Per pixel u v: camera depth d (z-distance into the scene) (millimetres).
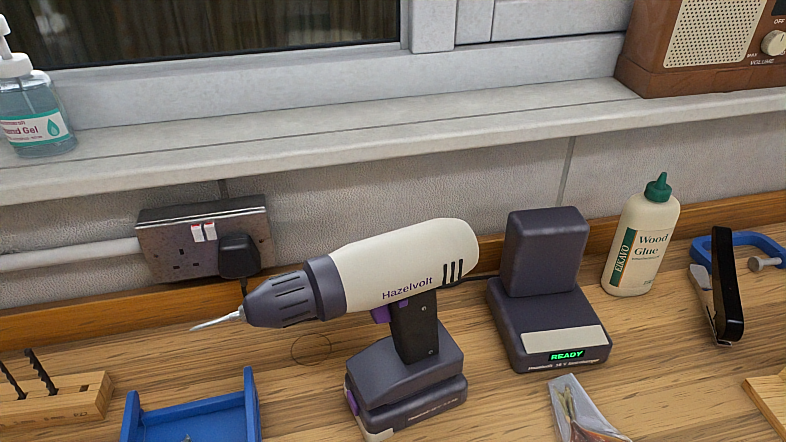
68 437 576
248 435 520
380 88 670
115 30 1855
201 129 617
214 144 589
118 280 666
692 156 765
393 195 685
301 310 434
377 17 2039
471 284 763
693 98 677
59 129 555
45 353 668
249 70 620
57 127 553
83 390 596
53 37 1826
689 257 808
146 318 689
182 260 623
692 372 639
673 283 762
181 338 686
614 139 714
